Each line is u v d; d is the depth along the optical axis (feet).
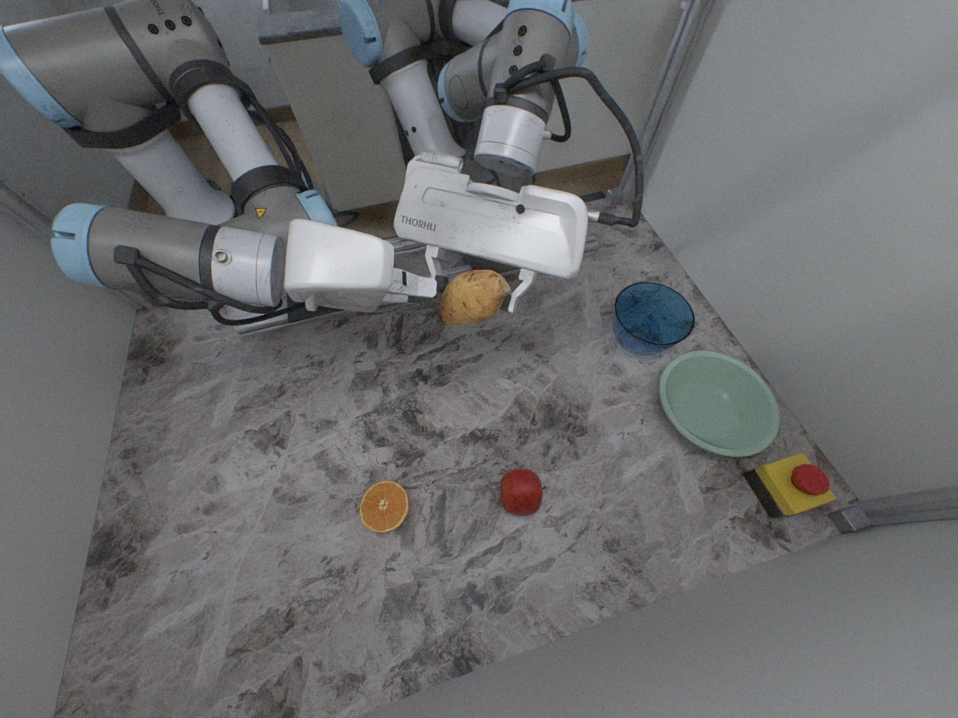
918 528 1.471
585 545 1.776
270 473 1.960
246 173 1.227
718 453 1.798
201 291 0.960
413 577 1.721
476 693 1.274
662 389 1.963
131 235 0.903
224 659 1.586
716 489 1.893
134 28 1.147
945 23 1.219
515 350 2.307
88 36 1.114
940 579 0.969
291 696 1.525
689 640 1.107
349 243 0.853
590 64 5.322
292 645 1.605
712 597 1.454
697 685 0.838
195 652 1.599
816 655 0.800
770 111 1.794
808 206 1.737
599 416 2.090
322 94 4.716
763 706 0.689
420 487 1.915
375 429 2.070
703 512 1.841
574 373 2.224
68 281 2.061
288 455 2.005
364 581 1.716
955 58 1.217
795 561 1.573
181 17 1.182
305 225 0.841
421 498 1.889
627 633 1.363
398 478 1.939
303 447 2.025
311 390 2.192
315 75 4.534
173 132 7.606
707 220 2.307
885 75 1.381
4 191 1.752
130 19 1.143
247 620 1.651
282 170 1.288
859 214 1.559
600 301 2.484
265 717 1.495
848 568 1.274
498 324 2.404
